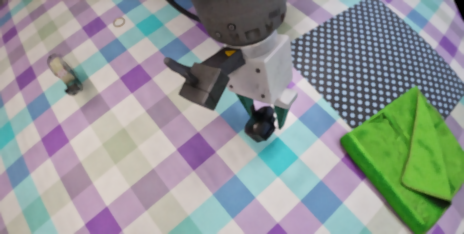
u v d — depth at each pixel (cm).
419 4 50.0
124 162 40.1
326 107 41.6
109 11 53.6
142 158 40.2
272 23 22.6
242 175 38.2
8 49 52.3
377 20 48.1
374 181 35.3
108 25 51.9
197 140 40.8
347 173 37.2
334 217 35.0
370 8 49.5
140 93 44.8
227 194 37.2
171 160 39.7
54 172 40.1
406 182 34.0
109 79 46.4
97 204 37.7
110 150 41.0
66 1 56.6
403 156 36.0
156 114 43.0
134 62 47.5
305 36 47.3
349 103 41.5
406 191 34.0
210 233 35.3
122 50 48.9
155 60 47.3
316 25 48.3
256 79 28.3
